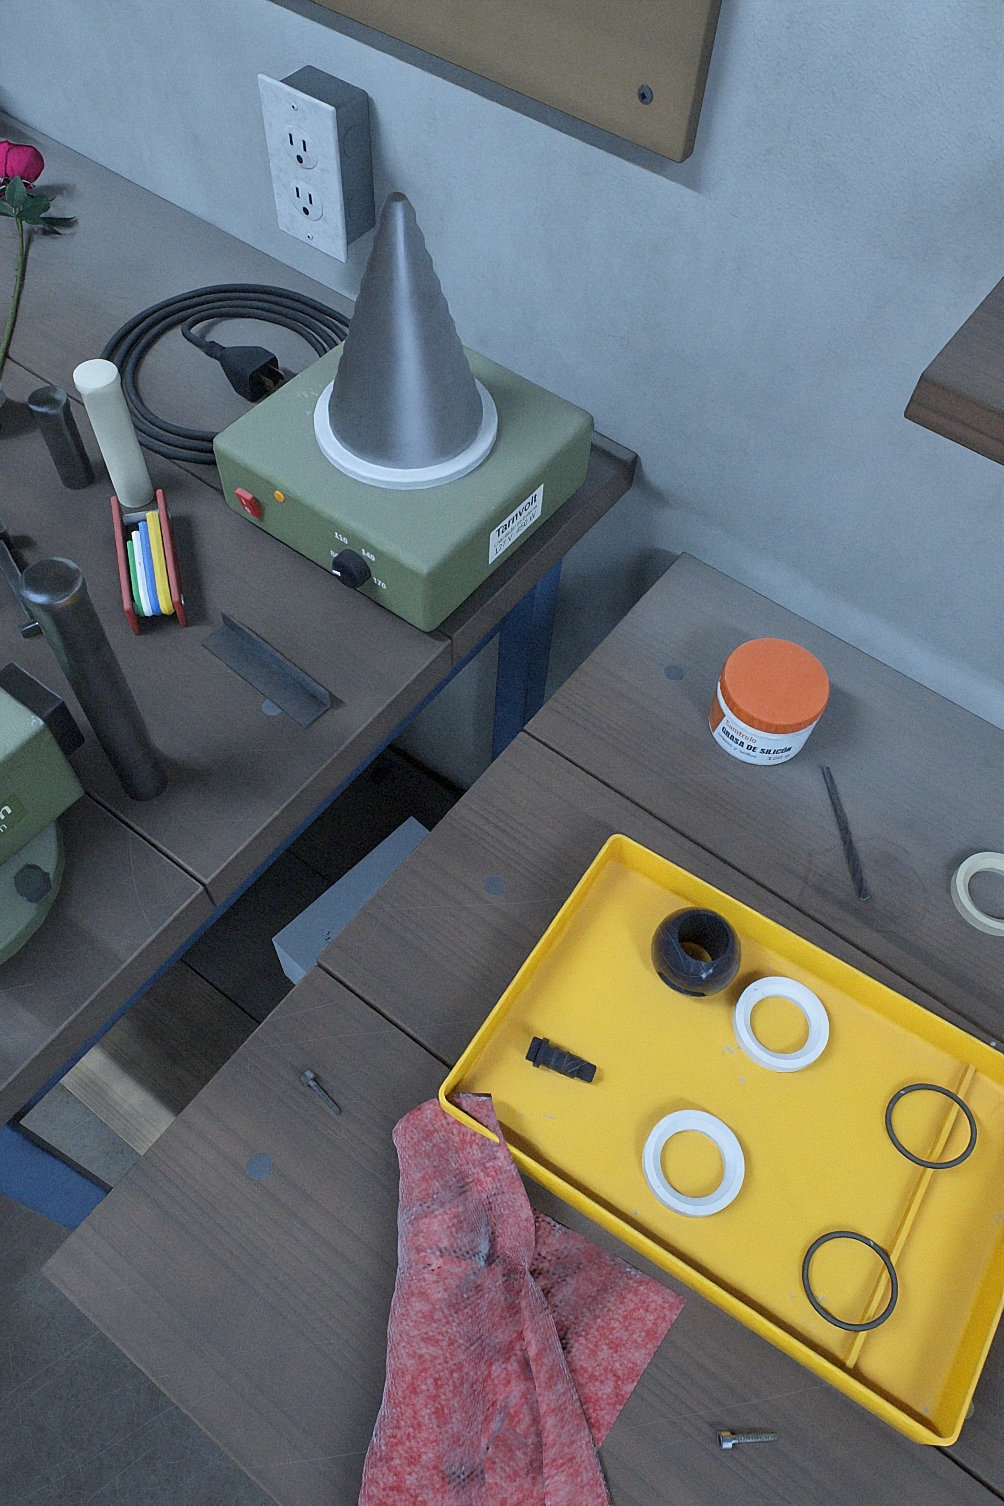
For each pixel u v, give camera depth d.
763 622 0.816
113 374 0.696
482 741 1.346
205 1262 0.571
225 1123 0.608
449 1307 0.529
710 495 0.823
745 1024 0.638
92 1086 1.234
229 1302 0.561
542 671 1.060
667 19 0.579
